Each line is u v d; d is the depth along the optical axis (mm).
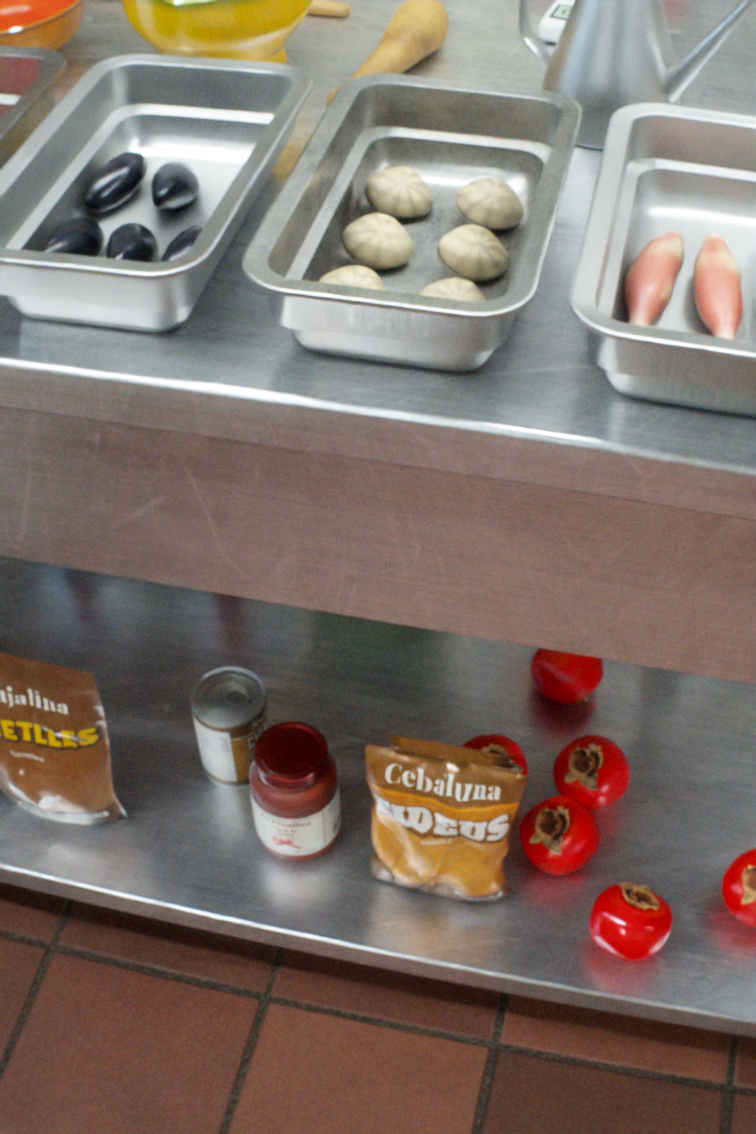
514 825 1366
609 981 1246
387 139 907
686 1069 1387
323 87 1016
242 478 858
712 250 812
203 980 1470
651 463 732
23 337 805
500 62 1044
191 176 890
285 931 1288
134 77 924
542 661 1440
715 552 809
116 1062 1401
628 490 750
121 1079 1387
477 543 851
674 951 1266
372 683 1492
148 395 782
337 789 1300
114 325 799
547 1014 1435
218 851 1349
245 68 904
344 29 1088
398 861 1265
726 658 874
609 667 1503
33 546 957
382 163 915
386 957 1276
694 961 1258
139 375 778
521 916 1295
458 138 901
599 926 1232
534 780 1403
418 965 1273
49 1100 1370
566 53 924
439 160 911
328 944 1284
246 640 1536
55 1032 1423
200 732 1349
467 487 819
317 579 911
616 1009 1252
